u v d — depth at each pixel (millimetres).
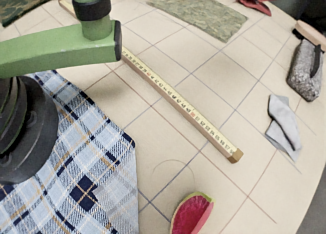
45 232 188
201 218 174
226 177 240
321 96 325
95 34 135
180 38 361
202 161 249
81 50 140
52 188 217
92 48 140
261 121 284
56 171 229
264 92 312
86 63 155
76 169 232
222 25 391
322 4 1141
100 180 227
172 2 425
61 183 222
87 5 107
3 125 156
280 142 258
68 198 214
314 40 381
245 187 234
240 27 402
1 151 165
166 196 226
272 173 244
